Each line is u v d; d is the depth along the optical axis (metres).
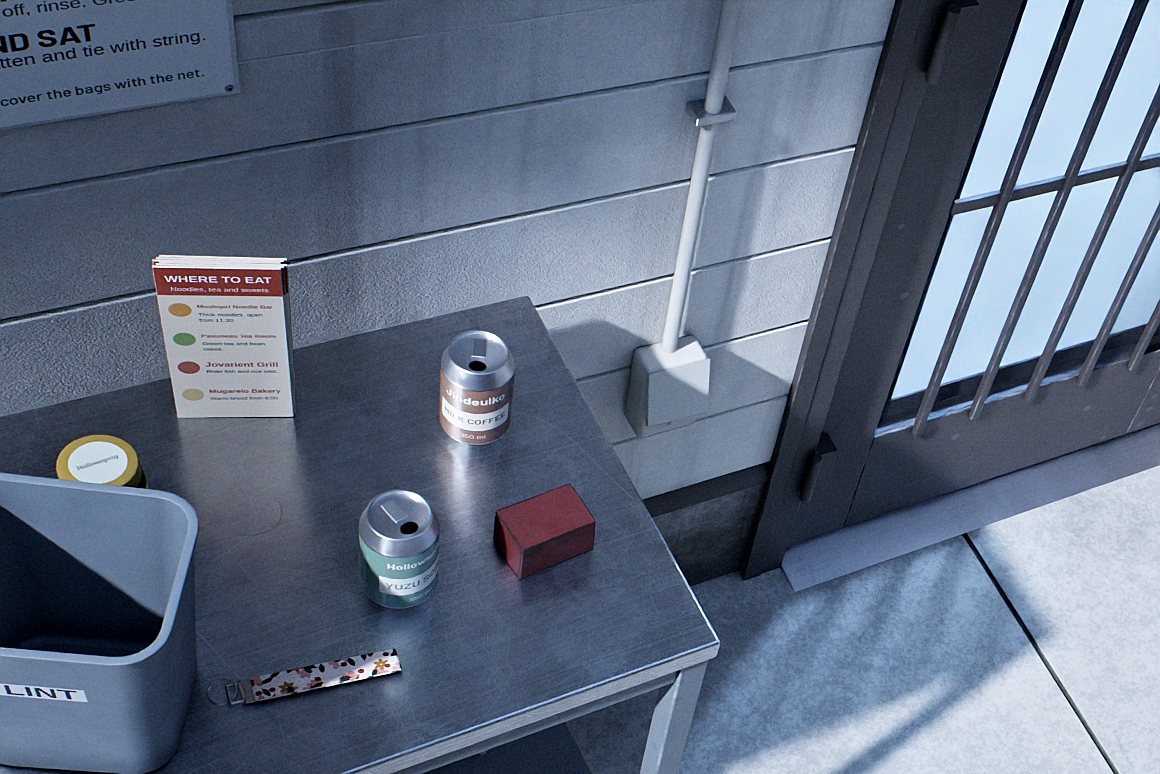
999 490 2.939
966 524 2.883
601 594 1.699
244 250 1.654
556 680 1.634
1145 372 2.923
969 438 2.776
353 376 1.757
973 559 2.850
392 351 1.787
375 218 1.710
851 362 2.409
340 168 1.636
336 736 1.543
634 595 1.709
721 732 2.544
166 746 1.459
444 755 1.612
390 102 1.605
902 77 1.939
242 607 1.585
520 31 1.620
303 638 1.585
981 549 2.865
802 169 1.998
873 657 2.690
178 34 1.426
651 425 2.135
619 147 1.811
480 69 1.630
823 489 2.656
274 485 1.663
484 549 1.689
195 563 1.596
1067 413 2.891
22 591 1.461
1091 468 3.026
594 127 1.769
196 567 1.594
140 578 1.463
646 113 1.793
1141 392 2.977
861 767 2.578
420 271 1.802
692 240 1.956
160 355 1.704
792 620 2.685
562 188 1.815
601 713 2.506
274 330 1.608
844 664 2.668
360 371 1.762
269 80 1.516
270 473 1.669
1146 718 2.772
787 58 1.848
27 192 1.481
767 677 2.617
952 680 2.708
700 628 1.709
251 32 1.468
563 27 1.643
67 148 1.463
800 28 1.813
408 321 1.852
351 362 1.765
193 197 1.573
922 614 2.761
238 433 1.683
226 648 1.559
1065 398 2.843
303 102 1.553
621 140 1.805
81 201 1.513
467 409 1.694
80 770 1.456
